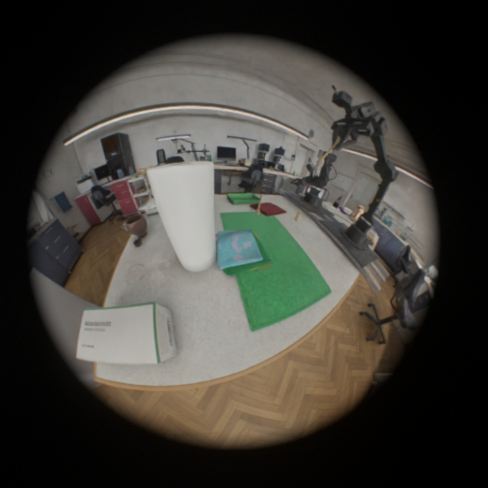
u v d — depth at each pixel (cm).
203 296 23.7
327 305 22.0
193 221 17.4
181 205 14.6
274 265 31.8
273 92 120.8
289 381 41.9
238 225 46.0
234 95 123.6
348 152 209.4
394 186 104.0
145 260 28.6
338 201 107.8
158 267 27.7
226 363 13.5
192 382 9.8
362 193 226.4
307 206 69.6
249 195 74.2
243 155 243.0
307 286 26.5
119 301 17.7
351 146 186.0
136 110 65.6
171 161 120.5
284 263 32.6
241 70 70.4
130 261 27.2
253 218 51.6
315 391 29.1
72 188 80.2
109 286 19.4
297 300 23.5
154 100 86.4
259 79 90.8
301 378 41.8
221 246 34.5
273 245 38.5
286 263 32.7
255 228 45.4
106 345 6.2
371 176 170.5
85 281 70.9
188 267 26.8
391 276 103.0
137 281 23.1
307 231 49.5
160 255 31.0
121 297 18.6
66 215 75.5
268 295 24.7
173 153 188.1
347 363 38.4
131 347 7.8
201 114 143.7
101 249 116.5
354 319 71.8
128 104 66.8
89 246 114.0
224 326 19.1
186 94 100.3
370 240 37.9
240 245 34.8
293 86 87.0
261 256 31.6
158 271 26.8
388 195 130.9
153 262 28.6
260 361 13.8
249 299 23.8
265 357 14.4
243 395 36.3
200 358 13.7
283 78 73.2
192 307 21.4
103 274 88.6
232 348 15.8
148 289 22.3
